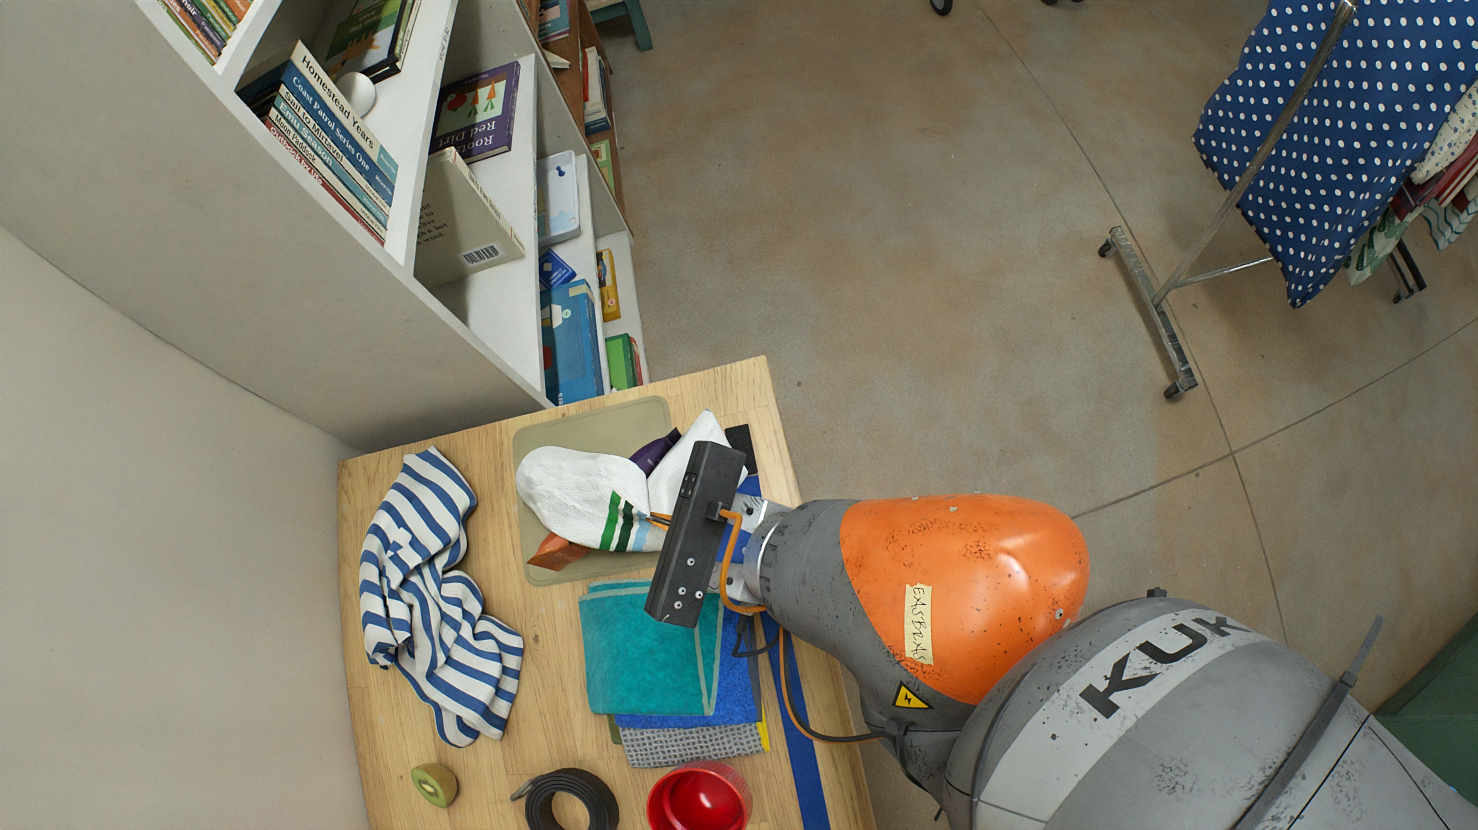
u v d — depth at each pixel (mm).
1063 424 1392
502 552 655
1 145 211
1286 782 87
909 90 1891
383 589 570
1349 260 926
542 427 708
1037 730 157
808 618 364
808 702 548
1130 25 1923
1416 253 1346
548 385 1127
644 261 1760
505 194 984
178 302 435
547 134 1348
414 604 559
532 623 617
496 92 1081
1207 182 1596
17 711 183
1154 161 1654
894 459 1430
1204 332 1413
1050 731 153
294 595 584
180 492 457
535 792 511
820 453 1464
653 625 570
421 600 558
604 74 2027
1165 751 117
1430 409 1144
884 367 1525
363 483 716
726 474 419
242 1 333
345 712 591
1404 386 1200
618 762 545
